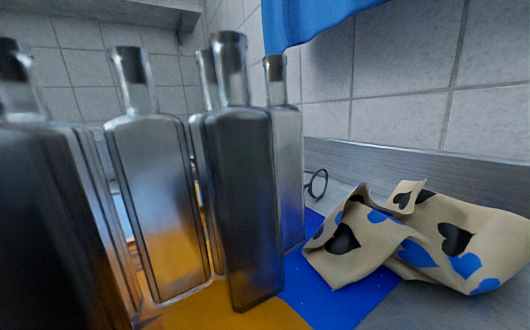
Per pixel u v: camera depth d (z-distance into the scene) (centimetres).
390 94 31.9
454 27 23.9
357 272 16.9
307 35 34.2
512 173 20.7
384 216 18.1
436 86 26.5
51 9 73.2
